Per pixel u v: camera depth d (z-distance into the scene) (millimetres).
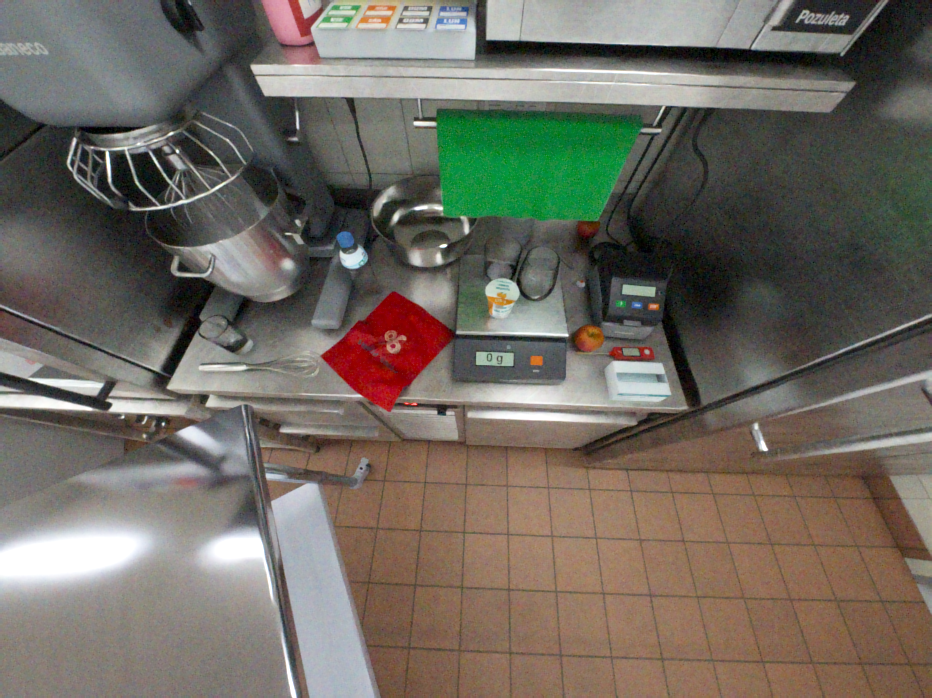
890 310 362
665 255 813
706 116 553
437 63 385
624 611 1196
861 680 1095
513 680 1101
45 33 297
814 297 448
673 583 1239
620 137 470
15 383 493
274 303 811
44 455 1165
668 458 992
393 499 1384
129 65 340
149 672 429
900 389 366
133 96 354
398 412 941
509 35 377
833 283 424
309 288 836
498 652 1137
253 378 709
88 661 433
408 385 702
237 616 461
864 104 392
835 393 417
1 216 450
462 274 720
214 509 530
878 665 1114
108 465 562
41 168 491
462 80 392
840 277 415
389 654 1133
